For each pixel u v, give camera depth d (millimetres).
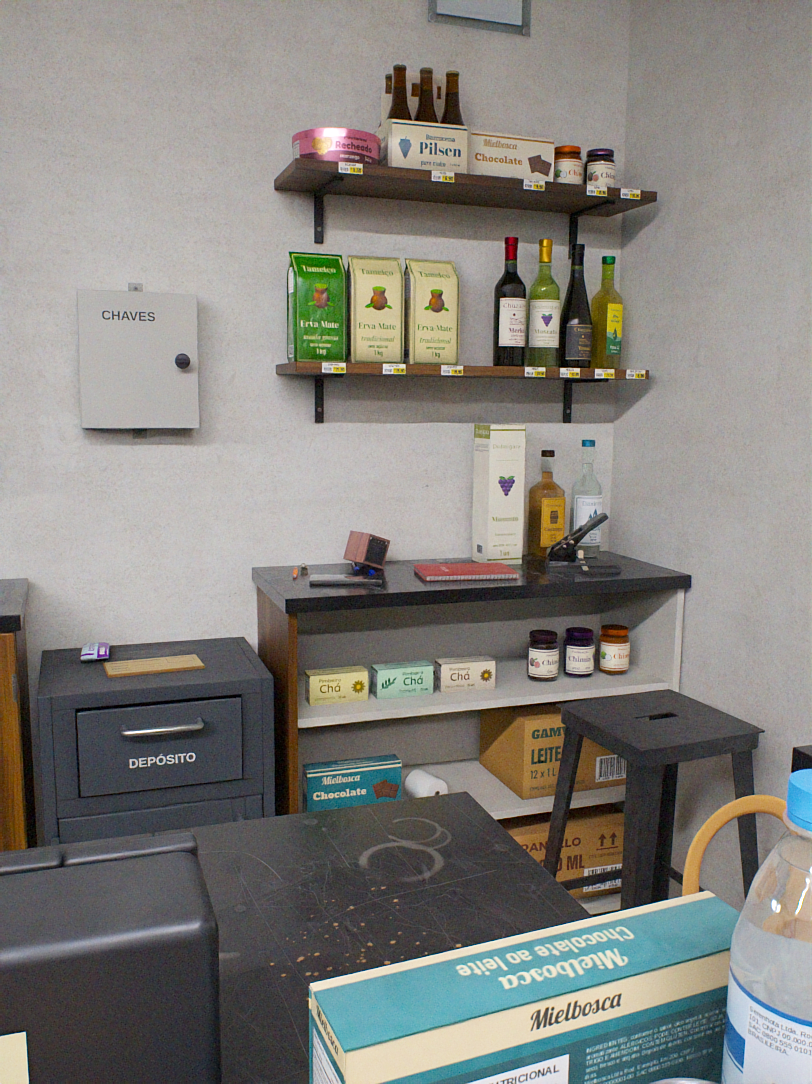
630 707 1991
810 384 1812
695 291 2132
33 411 2017
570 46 2290
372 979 410
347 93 2135
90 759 1796
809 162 1790
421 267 2162
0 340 1977
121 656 2041
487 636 2426
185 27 2006
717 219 2050
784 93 1844
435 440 2321
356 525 2287
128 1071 401
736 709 2055
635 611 2362
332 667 2302
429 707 2049
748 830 1882
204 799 1894
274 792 1940
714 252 2064
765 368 1927
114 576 2120
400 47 2158
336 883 735
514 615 2443
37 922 399
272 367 2168
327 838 810
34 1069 388
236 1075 524
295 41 2082
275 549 2231
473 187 2065
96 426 1990
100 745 1798
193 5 2005
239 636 2232
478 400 2343
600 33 2310
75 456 2058
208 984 409
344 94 2133
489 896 718
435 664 2174
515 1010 395
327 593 1926
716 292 2063
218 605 2206
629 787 1805
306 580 2060
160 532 2139
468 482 2366
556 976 413
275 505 2216
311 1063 411
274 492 2211
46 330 2003
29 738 2022
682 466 2204
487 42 2222
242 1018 573
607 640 2279
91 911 408
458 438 2340
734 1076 384
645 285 2315
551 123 2302
